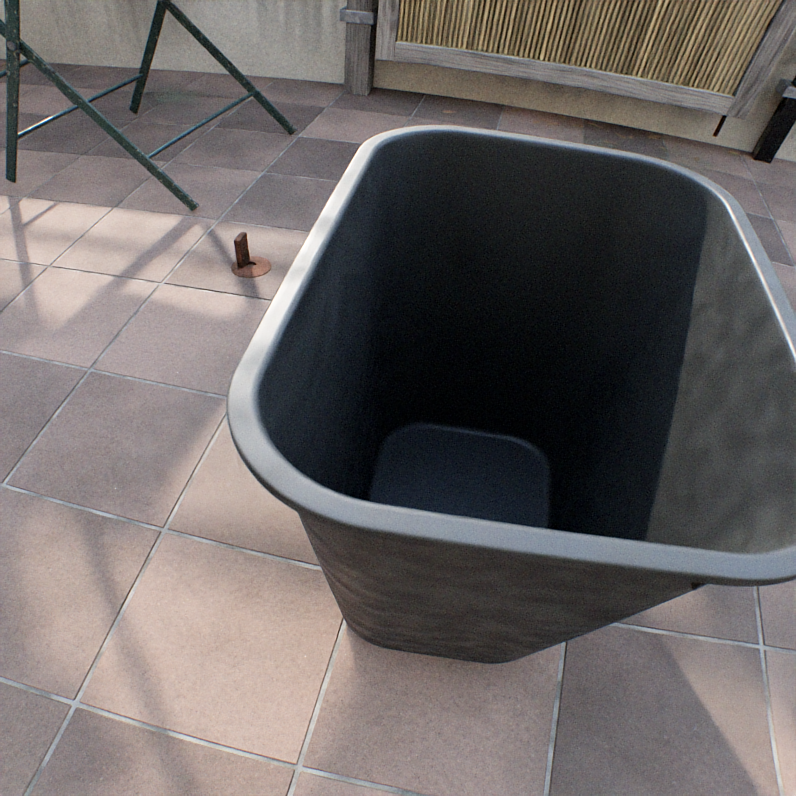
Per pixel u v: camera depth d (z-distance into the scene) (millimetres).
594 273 506
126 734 450
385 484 637
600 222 468
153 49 1147
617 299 510
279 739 460
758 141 1338
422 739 468
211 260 899
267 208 1012
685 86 1210
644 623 549
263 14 1359
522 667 516
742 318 335
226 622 528
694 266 417
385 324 545
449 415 681
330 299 338
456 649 457
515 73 1268
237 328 798
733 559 199
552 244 492
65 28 1470
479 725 478
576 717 485
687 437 371
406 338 584
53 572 544
